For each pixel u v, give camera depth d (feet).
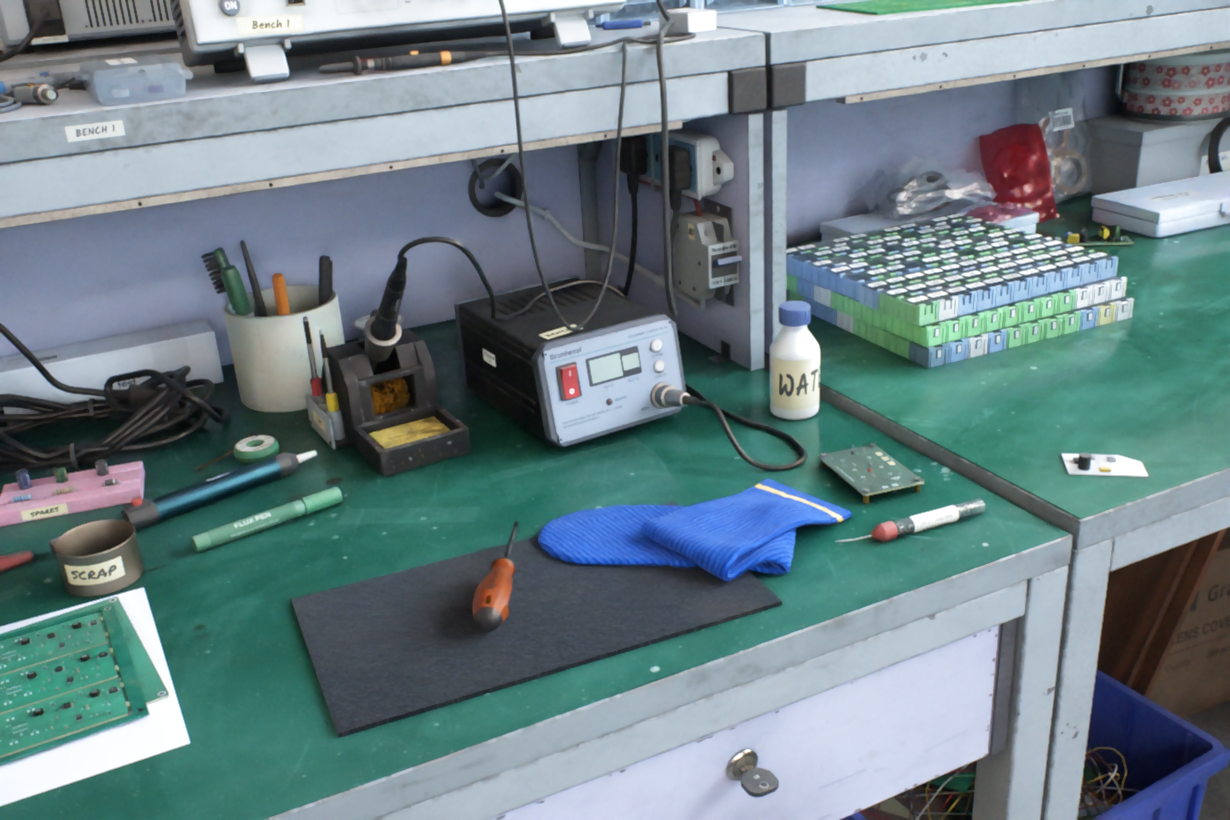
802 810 2.832
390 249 4.512
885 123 5.354
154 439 3.769
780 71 3.659
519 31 3.719
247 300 3.839
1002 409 3.531
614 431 3.547
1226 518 3.183
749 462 3.312
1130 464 3.143
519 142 3.159
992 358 3.914
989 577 2.817
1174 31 4.368
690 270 3.977
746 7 4.379
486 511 3.187
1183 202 5.156
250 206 4.226
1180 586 5.589
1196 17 4.395
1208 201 5.147
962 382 3.740
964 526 2.967
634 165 4.122
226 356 4.368
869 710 2.819
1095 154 5.782
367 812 2.233
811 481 3.241
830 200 5.360
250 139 3.039
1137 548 3.048
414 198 4.487
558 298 3.841
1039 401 3.570
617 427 3.548
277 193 4.253
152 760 2.307
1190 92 5.533
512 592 2.671
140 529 3.204
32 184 2.849
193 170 3.002
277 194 4.254
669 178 3.887
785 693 2.641
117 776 2.269
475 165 4.525
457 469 3.438
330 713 2.401
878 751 2.885
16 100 3.006
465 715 2.381
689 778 2.623
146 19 4.263
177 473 3.522
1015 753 3.105
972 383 3.728
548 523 3.056
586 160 4.753
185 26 3.064
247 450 3.557
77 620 2.768
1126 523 2.987
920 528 2.938
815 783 2.820
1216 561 5.885
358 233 4.435
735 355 4.088
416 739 2.320
